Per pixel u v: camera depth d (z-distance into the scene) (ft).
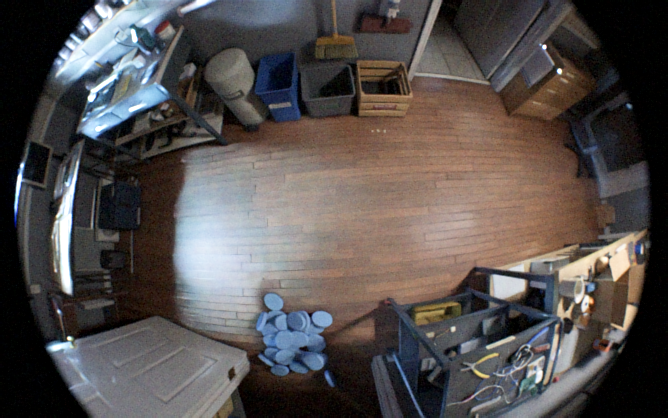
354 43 3.757
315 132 5.088
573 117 4.699
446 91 5.144
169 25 2.300
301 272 4.662
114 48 2.238
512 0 2.599
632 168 2.607
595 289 1.706
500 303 2.998
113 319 4.036
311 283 4.622
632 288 1.172
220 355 3.891
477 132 4.947
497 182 4.746
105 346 2.260
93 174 4.161
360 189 4.854
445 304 3.799
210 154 5.144
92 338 2.181
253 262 4.736
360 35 3.722
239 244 4.796
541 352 1.692
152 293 4.703
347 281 4.599
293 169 4.978
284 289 4.624
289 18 3.147
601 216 4.142
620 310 1.077
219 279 4.702
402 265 4.595
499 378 1.703
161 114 3.498
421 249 4.622
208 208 4.946
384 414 2.494
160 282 4.748
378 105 4.557
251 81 3.899
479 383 1.719
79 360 1.436
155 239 4.907
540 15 2.177
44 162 2.069
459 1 5.003
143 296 4.697
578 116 4.910
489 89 5.137
